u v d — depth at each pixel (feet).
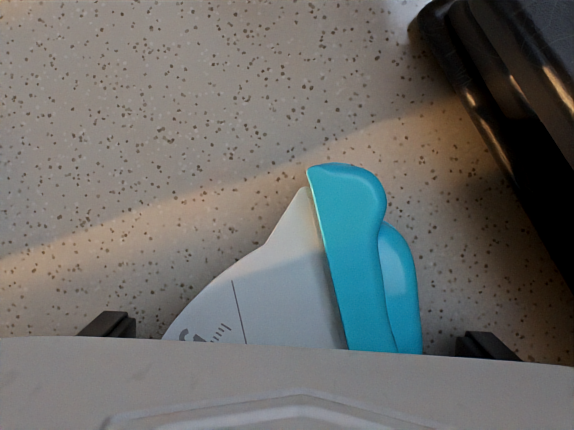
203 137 0.560
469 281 0.547
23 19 0.570
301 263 0.467
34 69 0.569
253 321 0.469
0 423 0.222
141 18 0.564
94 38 0.566
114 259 0.564
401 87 0.551
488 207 0.546
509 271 0.545
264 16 0.558
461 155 0.548
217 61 0.560
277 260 0.468
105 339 0.316
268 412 0.235
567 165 0.508
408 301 0.457
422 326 0.549
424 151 0.550
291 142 0.556
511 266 0.545
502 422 0.235
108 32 0.565
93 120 0.566
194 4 0.561
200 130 0.560
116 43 0.565
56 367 0.276
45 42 0.568
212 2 0.560
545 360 0.543
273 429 0.228
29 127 0.569
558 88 0.383
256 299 0.469
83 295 0.565
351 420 0.231
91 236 0.565
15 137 0.570
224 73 0.559
